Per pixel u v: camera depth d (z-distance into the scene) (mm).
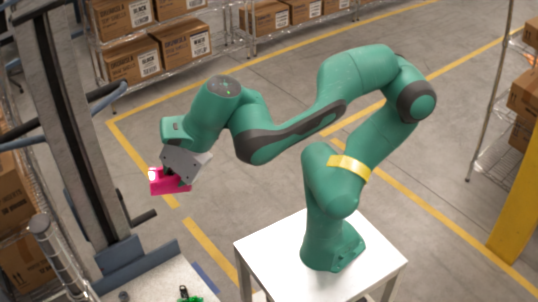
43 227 378
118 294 1255
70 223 2284
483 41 3948
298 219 1537
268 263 1399
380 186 2458
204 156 1029
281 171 2573
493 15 4565
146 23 2876
